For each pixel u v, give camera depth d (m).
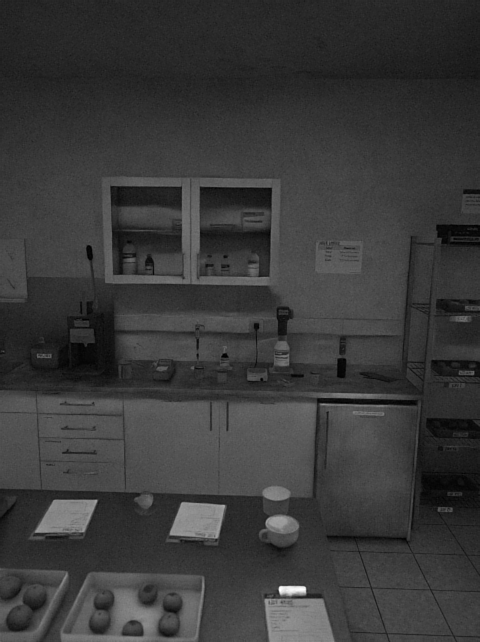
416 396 2.840
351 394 2.850
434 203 3.255
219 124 3.214
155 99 3.200
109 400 2.946
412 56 2.725
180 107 3.204
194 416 2.946
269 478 2.998
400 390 2.911
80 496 1.789
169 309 3.433
